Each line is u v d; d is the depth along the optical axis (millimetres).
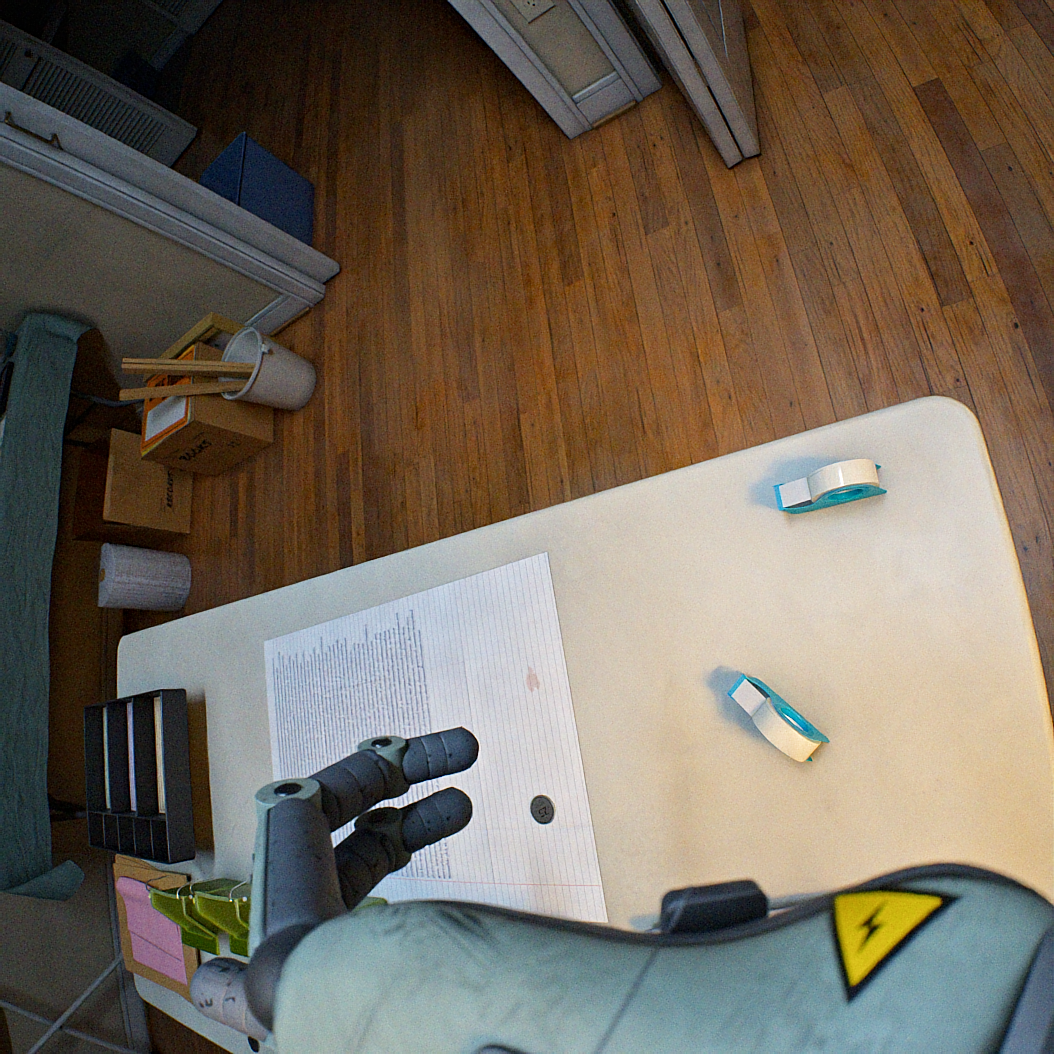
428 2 2057
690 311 1293
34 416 1827
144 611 2553
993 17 975
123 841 789
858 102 1131
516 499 1485
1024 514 903
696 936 70
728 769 417
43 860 1569
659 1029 57
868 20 1130
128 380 2409
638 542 481
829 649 392
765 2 1276
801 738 357
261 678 737
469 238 1712
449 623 577
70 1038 1950
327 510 1893
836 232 1134
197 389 1881
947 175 1021
